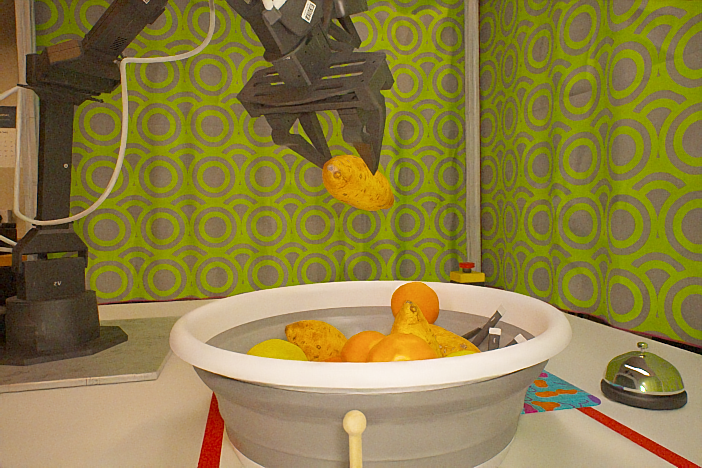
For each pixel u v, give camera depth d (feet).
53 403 1.861
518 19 3.852
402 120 4.511
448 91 4.533
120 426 1.644
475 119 4.479
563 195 3.370
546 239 3.640
